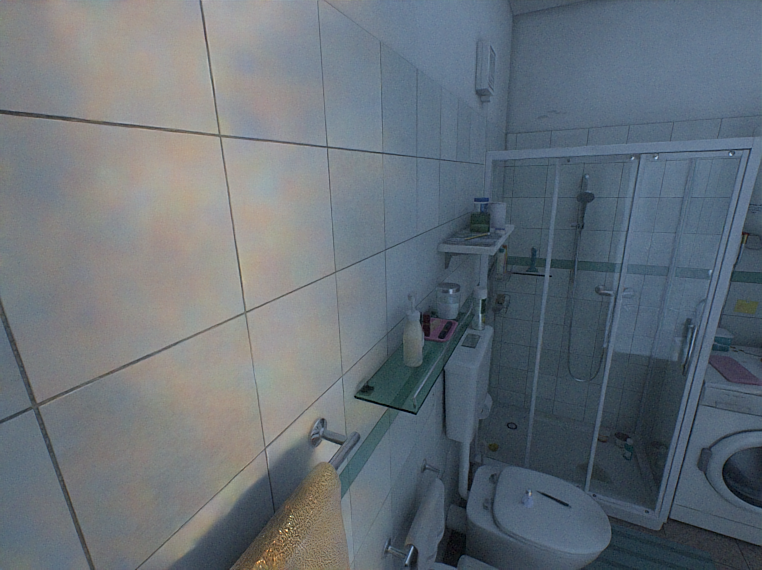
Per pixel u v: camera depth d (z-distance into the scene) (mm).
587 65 2013
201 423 386
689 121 1884
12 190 234
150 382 331
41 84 242
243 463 449
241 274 417
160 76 312
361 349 716
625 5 1878
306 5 471
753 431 1636
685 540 1793
